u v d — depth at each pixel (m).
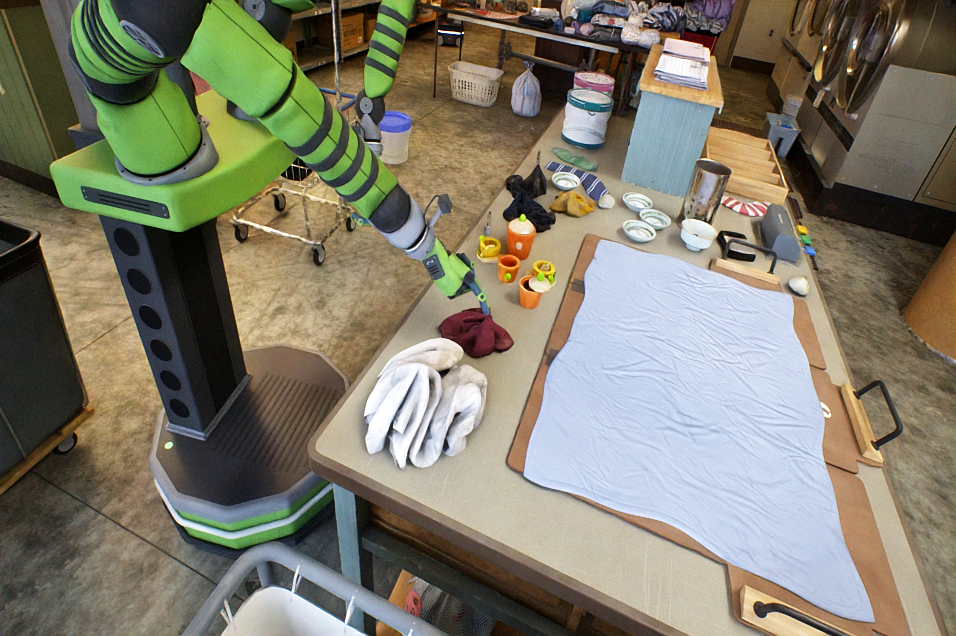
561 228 1.367
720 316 1.116
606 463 0.776
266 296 2.427
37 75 2.555
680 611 0.629
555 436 0.805
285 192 2.968
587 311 1.072
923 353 2.679
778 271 1.320
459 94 5.270
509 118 4.913
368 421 0.793
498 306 1.068
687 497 0.746
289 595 0.657
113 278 2.401
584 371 0.929
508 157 4.137
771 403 0.921
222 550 1.398
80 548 1.461
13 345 1.373
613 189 1.608
